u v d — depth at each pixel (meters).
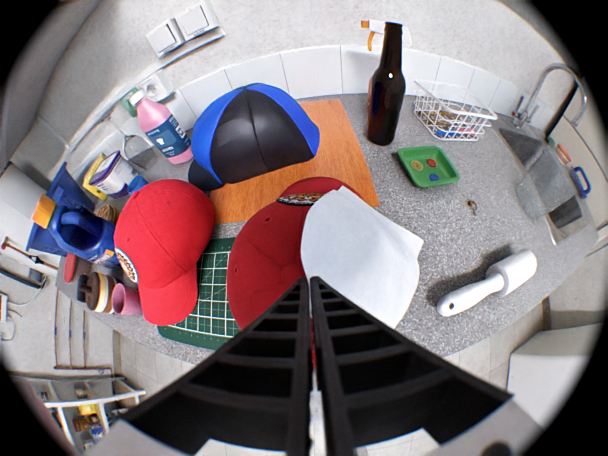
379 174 0.288
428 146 0.272
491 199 0.223
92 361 0.655
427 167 0.273
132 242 0.170
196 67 0.327
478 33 0.138
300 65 0.353
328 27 0.262
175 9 0.162
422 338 0.171
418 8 0.161
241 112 0.240
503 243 0.186
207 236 0.251
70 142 0.355
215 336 0.216
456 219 0.227
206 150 0.270
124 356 0.991
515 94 0.224
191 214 0.227
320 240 0.108
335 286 0.107
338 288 0.107
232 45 0.293
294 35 0.285
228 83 0.382
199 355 0.208
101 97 0.283
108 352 0.877
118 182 0.367
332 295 0.069
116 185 0.366
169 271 0.202
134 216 0.177
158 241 0.187
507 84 0.214
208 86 0.379
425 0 0.132
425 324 0.178
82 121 0.313
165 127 0.304
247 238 0.140
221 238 0.284
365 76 0.370
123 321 0.246
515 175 0.226
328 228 0.115
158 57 0.263
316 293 0.069
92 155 0.460
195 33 0.221
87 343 0.693
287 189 0.283
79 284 0.257
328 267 0.109
